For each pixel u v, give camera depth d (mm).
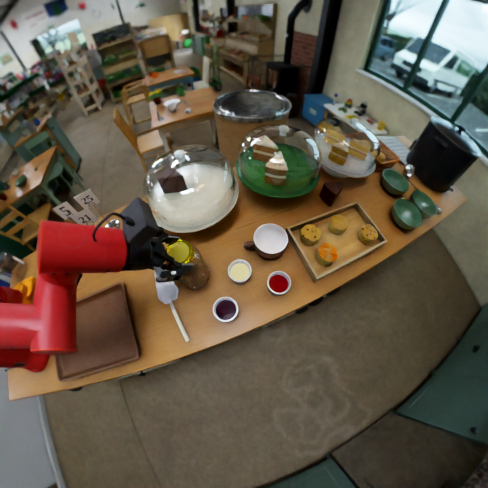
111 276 602
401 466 512
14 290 402
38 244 199
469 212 1293
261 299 574
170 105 1459
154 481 811
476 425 431
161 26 5550
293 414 1094
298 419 1075
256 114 1110
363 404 1088
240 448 981
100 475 768
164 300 567
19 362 347
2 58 3679
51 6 3353
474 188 1168
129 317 521
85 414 998
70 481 687
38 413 879
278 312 556
